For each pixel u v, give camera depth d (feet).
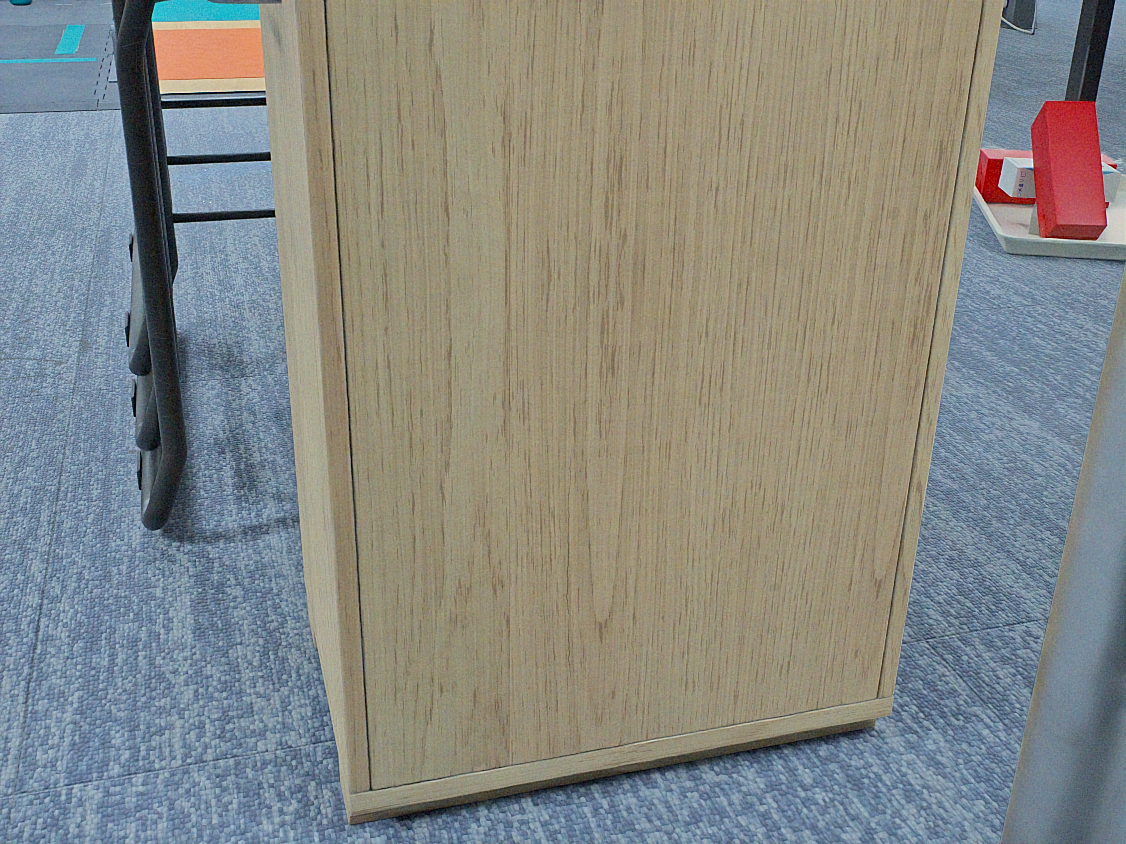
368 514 2.037
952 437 3.969
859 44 1.948
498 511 2.106
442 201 1.858
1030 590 3.154
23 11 12.643
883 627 2.472
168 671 2.775
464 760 2.304
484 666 2.230
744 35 1.888
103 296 5.012
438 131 1.813
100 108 8.377
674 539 2.236
